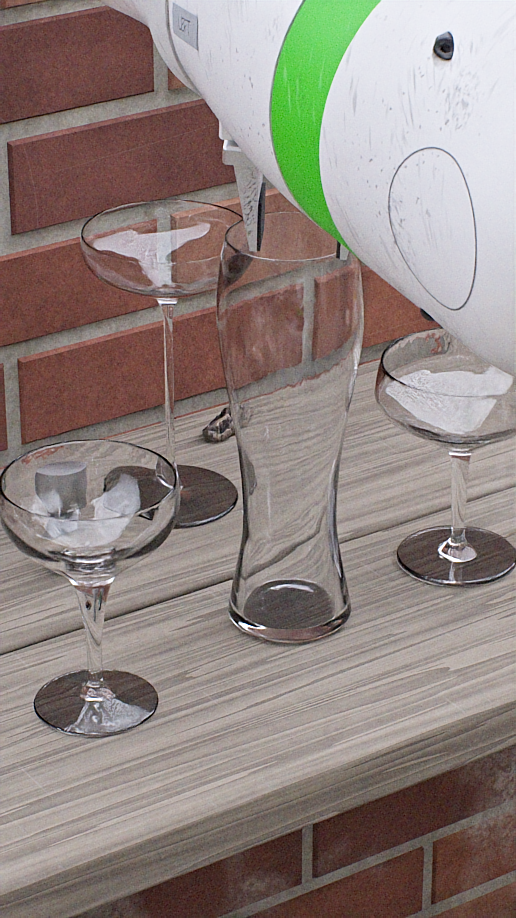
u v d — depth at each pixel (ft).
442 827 6.822
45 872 4.288
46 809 4.442
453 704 4.730
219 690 4.773
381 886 6.780
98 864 4.339
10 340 5.474
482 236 2.442
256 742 4.622
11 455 5.604
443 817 6.809
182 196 5.589
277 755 4.586
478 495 5.452
